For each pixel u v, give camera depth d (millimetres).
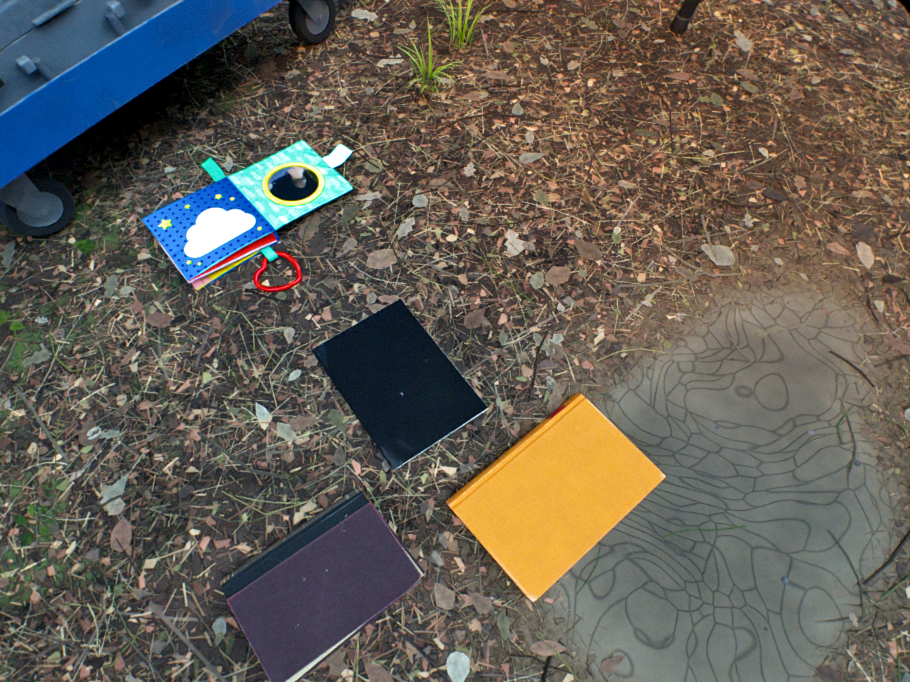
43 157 594
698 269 697
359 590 509
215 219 688
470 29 855
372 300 673
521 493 545
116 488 571
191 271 653
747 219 736
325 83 840
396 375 624
